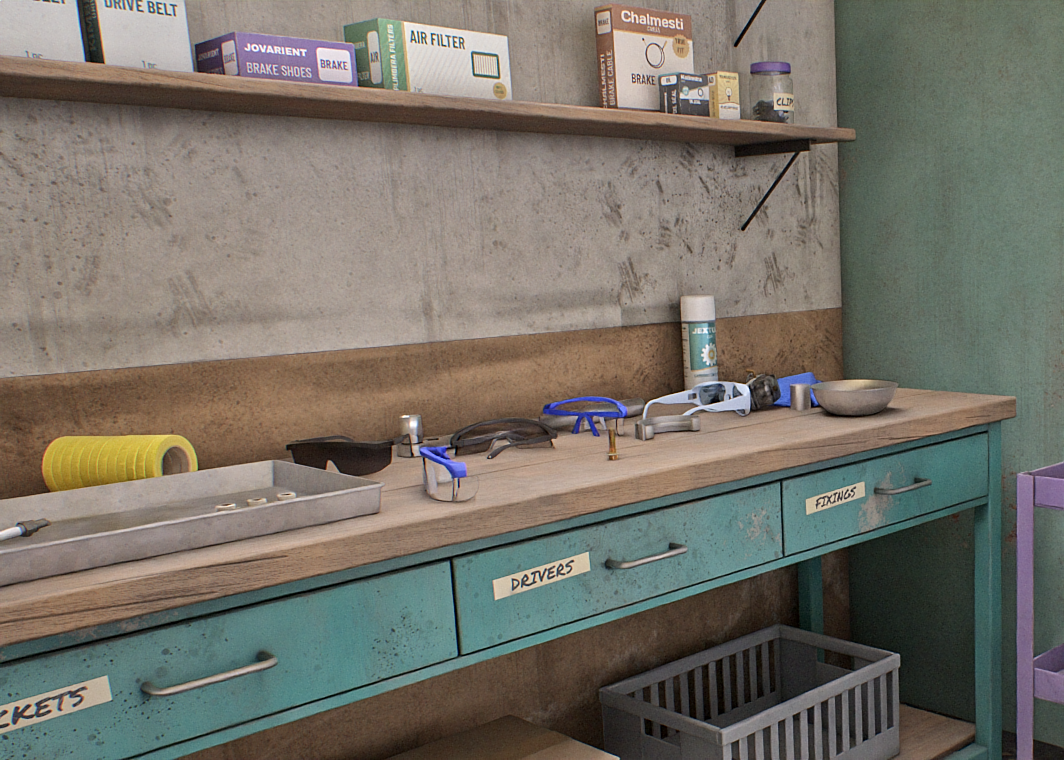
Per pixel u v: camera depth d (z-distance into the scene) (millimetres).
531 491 1502
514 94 2032
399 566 1375
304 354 1806
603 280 2210
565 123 1919
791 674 2470
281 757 1842
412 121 1854
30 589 1111
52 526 1359
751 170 2466
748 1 2413
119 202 1601
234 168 1705
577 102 2129
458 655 1455
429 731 2030
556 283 2133
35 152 1525
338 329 1841
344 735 1916
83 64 1365
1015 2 2321
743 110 2432
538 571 1519
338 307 1838
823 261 2660
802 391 2158
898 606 2752
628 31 2032
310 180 1787
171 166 1643
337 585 1322
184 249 1666
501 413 2074
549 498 1495
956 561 2624
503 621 1487
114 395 1618
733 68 2401
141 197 1620
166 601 1168
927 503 2138
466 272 1996
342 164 1821
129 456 1467
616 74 2024
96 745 1154
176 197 1652
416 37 1711
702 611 2487
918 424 2058
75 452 1478
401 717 1988
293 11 1745
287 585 1280
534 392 2121
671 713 2016
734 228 2446
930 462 2133
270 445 1781
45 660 1115
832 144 2644
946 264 2519
